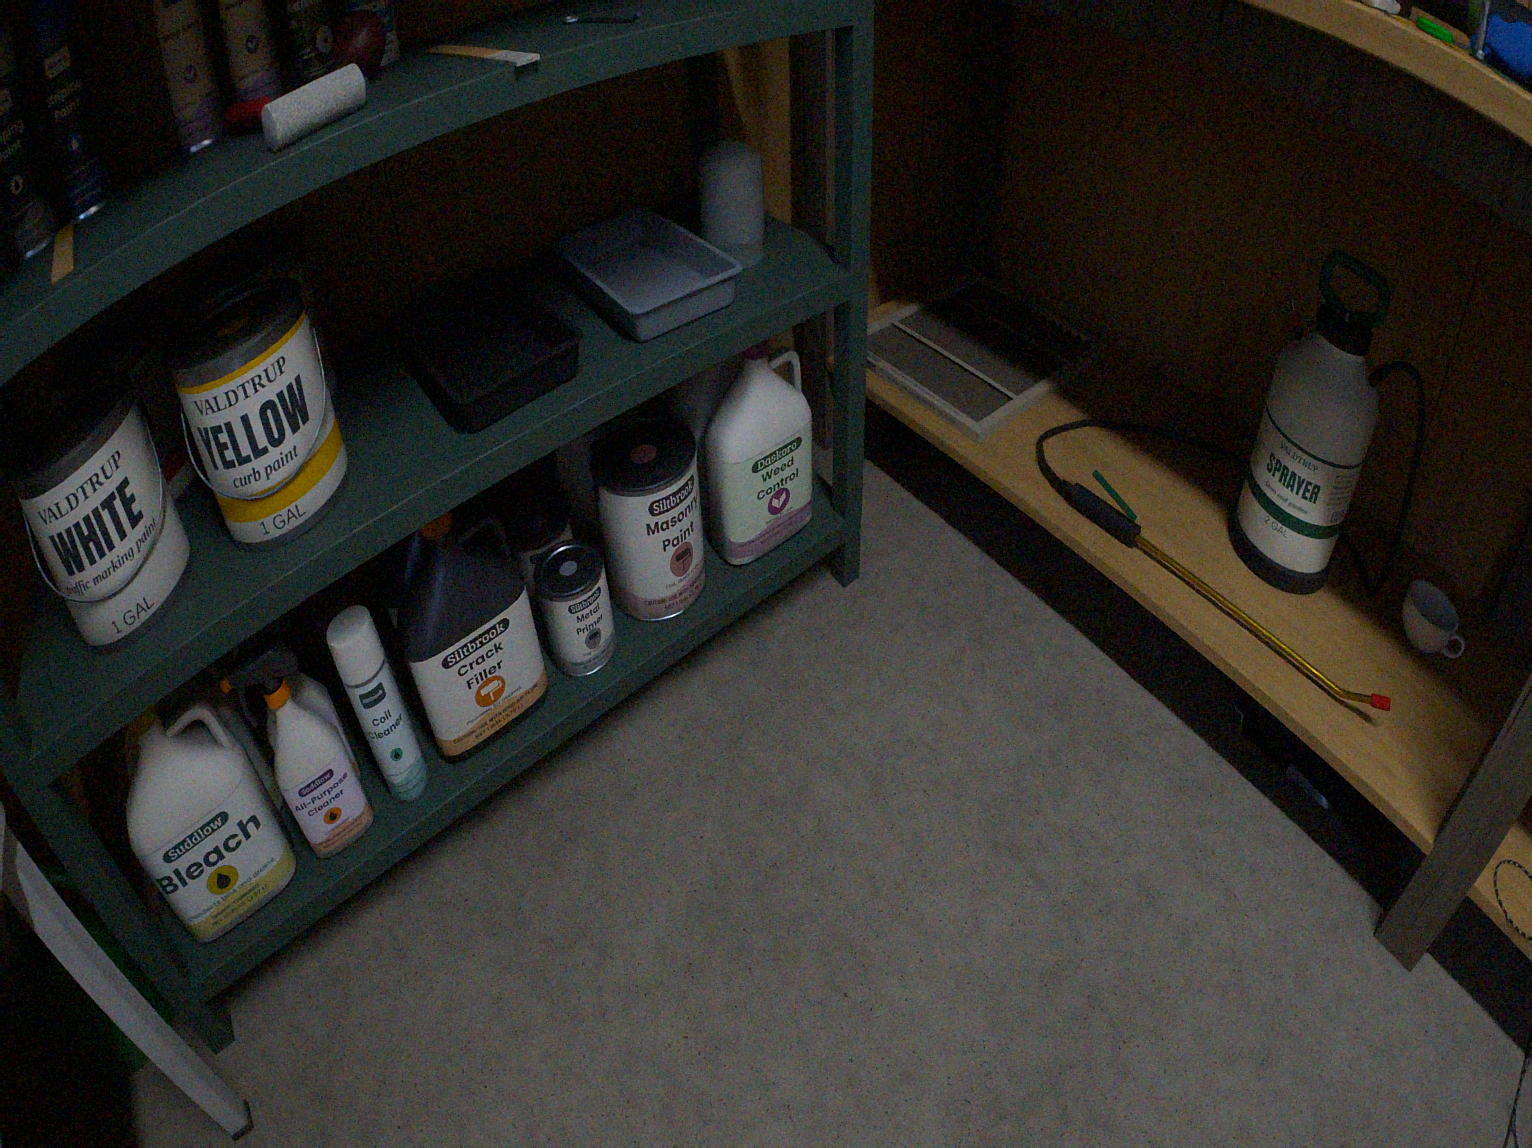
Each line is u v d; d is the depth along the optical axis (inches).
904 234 70.38
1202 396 59.16
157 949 29.72
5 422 27.12
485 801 45.49
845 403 48.59
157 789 28.93
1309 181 44.98
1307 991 35.26
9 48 19.19
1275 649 41.05
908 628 53.63
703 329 39.60
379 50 29.36
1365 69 23.77
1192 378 59.39
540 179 46.01
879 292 71.49
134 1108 31.52
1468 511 42.21
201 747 30.69
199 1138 31.28
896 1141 33.08
